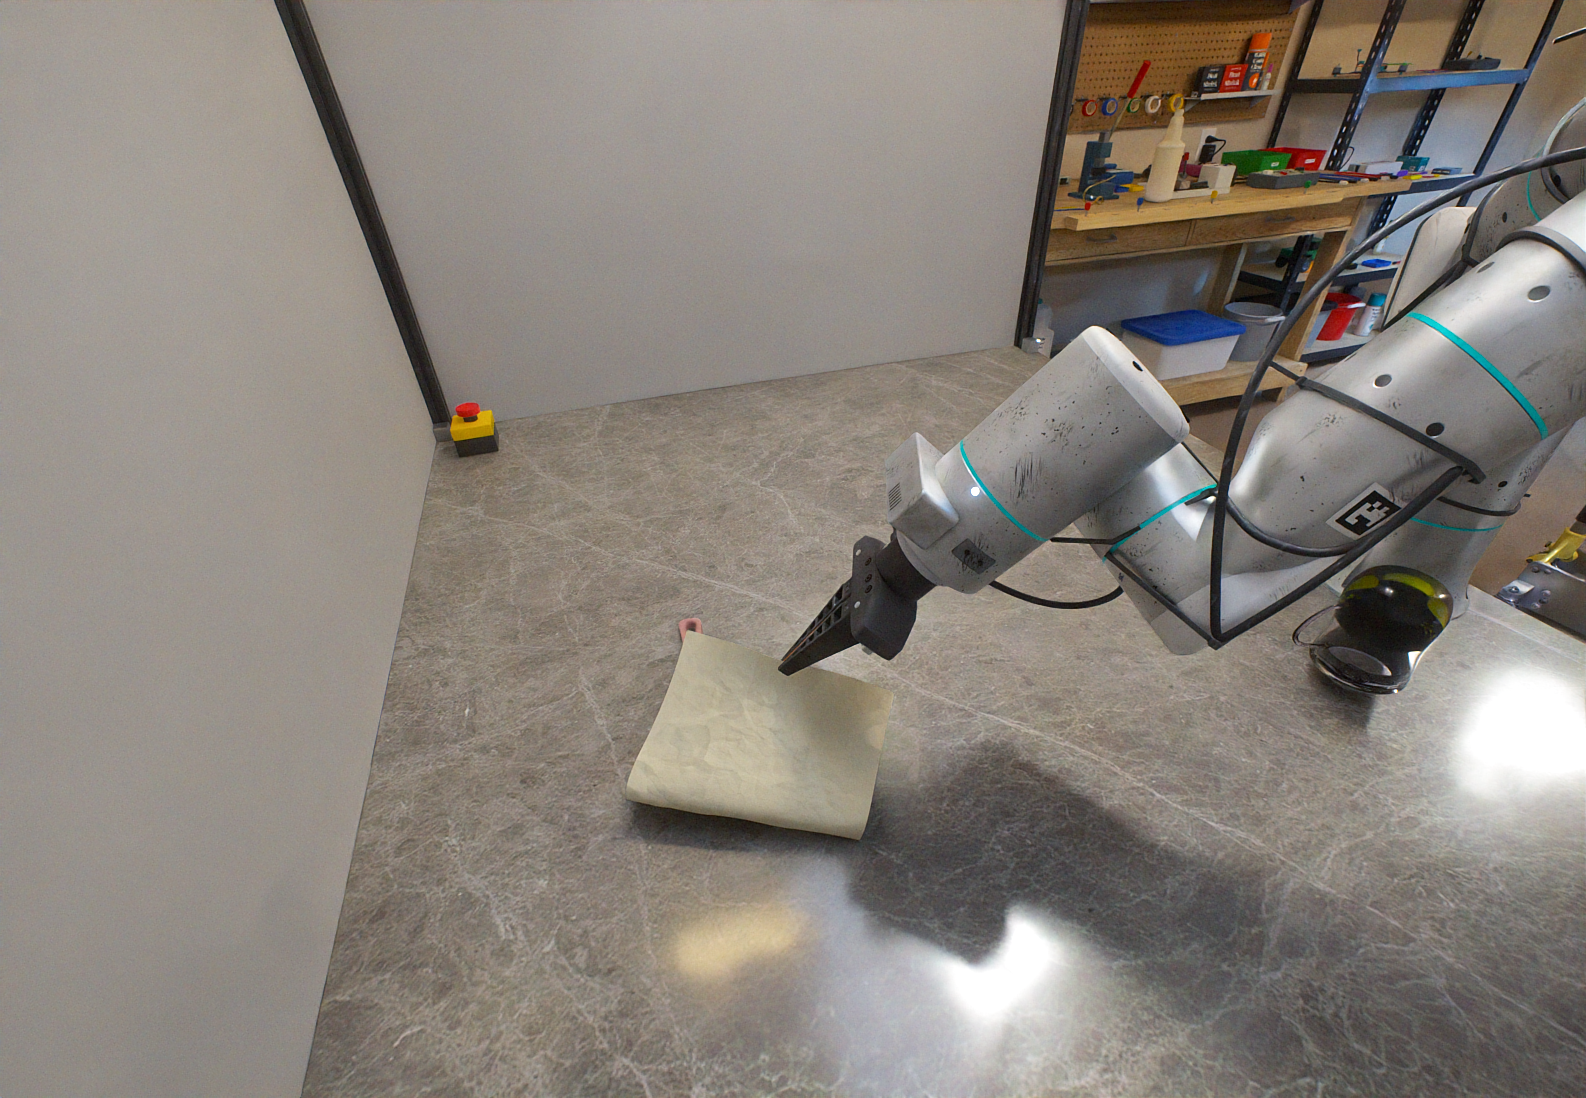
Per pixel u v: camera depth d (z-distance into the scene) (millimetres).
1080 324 3331
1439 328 402
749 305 1408
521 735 730
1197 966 528
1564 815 624
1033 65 1317
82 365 424
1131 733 709
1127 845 610
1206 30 2718
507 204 1182
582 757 705
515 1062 490
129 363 468
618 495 1128
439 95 1075
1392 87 2743
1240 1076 472
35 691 343
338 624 700
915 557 536
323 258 901
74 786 353
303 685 602
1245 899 568
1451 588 819
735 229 1318
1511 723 708
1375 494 426
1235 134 3032
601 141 1173
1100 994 514
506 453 1264
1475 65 2892
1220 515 455
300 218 851
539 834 635
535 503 1116
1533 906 560
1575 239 367
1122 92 2747
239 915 455
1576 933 543
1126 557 517
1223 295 3329
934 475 511
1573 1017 497
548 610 896
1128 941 544
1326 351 3457
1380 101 3172
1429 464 410
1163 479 501
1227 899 569
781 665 650
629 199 1234
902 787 666
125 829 378
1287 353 3095
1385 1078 470
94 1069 332
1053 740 705
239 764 488
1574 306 364
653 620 874
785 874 598
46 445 383
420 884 599
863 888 586
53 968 322
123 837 376
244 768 493
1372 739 695
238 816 475
